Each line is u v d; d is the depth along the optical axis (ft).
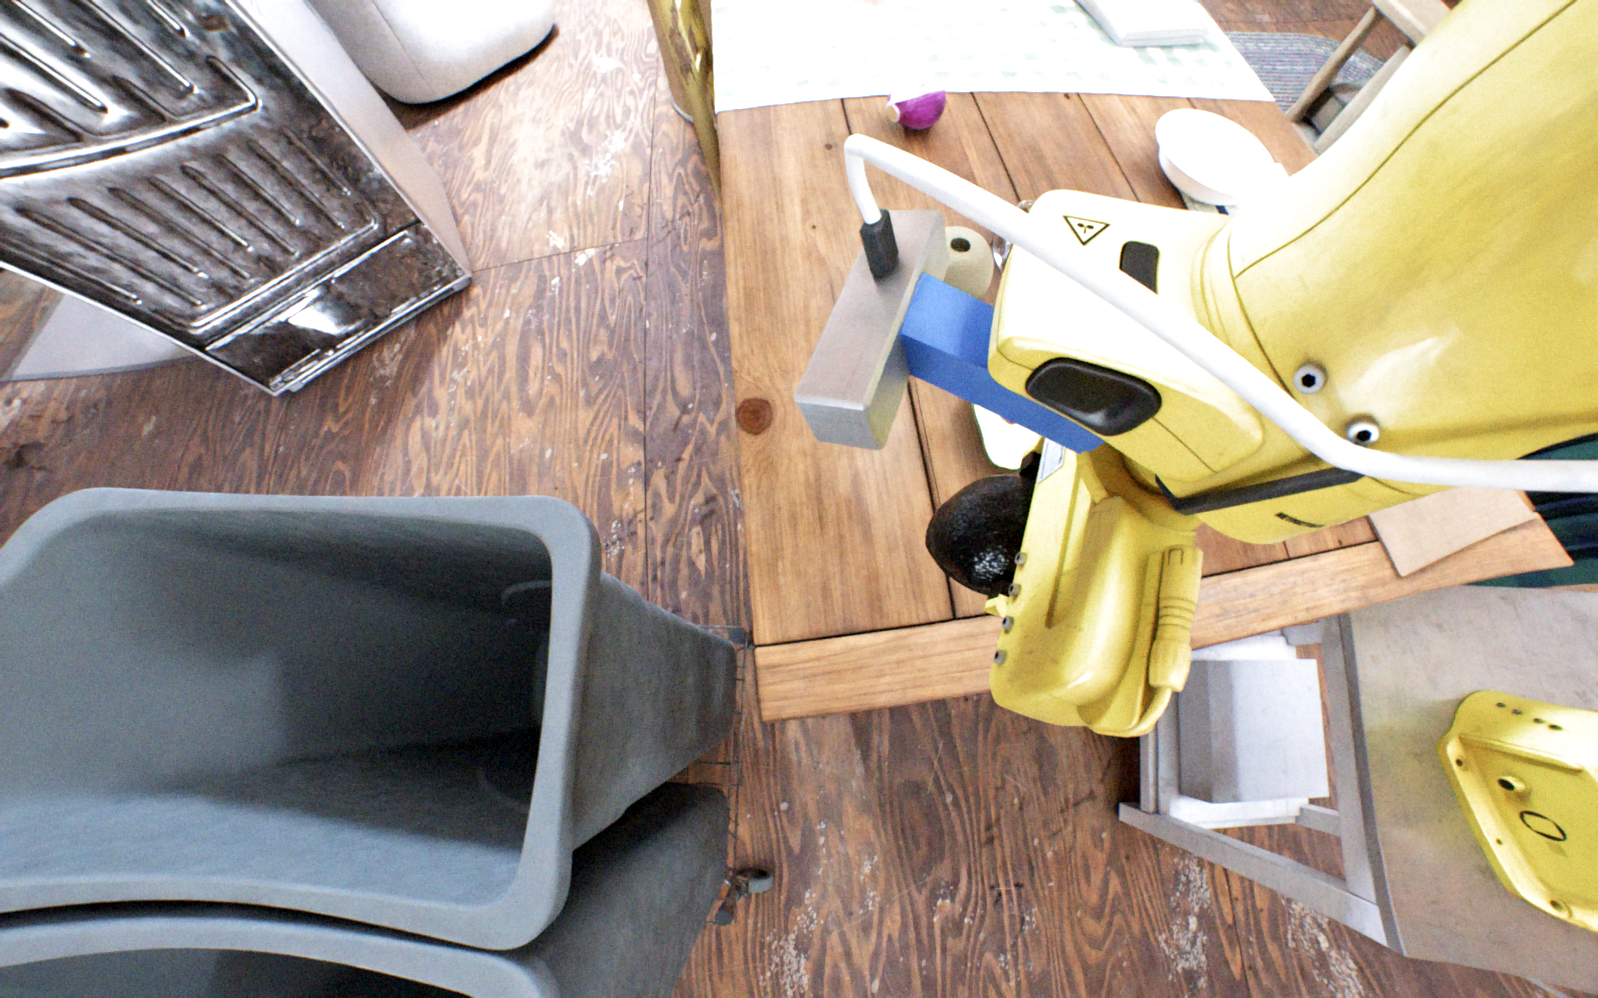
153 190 2.891
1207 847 2.358
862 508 1.501
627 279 4.848
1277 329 0.315
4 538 4.133
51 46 2.420
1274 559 1.427
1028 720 3.575
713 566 3.966
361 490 4.221
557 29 6.464
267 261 3.565
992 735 3.551
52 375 4.724
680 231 5.027
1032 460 0.945
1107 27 2.264
